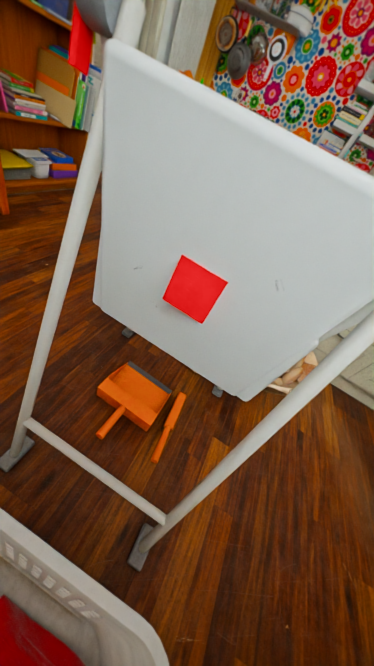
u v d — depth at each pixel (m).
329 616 0.665
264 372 0.365
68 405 0.787
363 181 0.175
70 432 0.736
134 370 0.971
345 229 0.198
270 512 0.795
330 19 2.307
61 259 0.371
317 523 0.829
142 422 0.795
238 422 0.992
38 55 1.447
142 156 0.238
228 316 0.324
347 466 1.048
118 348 1.021
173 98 0.195
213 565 0.646
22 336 0.894
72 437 0.729
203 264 0.288
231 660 0.543
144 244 0.312
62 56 1.463
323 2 2.255
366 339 0.280
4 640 0.417
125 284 0.385
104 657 0.464
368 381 1.257
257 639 0.582
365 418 1.324
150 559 0.608
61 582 0.388
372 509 0.948
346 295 0.232
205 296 0.305
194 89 0.187
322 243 0.213
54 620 0.489
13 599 0.488
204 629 0.560
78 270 1.271
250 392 0.443
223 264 0.275
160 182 0.247
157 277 0.340
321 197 0.192
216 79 2.887
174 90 0.192
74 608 0.494
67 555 0.559
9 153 1.549
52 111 1.540
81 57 0.288
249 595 0.632
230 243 0.254
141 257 0.329
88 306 1.122
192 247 0.280
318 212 0.199
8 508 0.576
